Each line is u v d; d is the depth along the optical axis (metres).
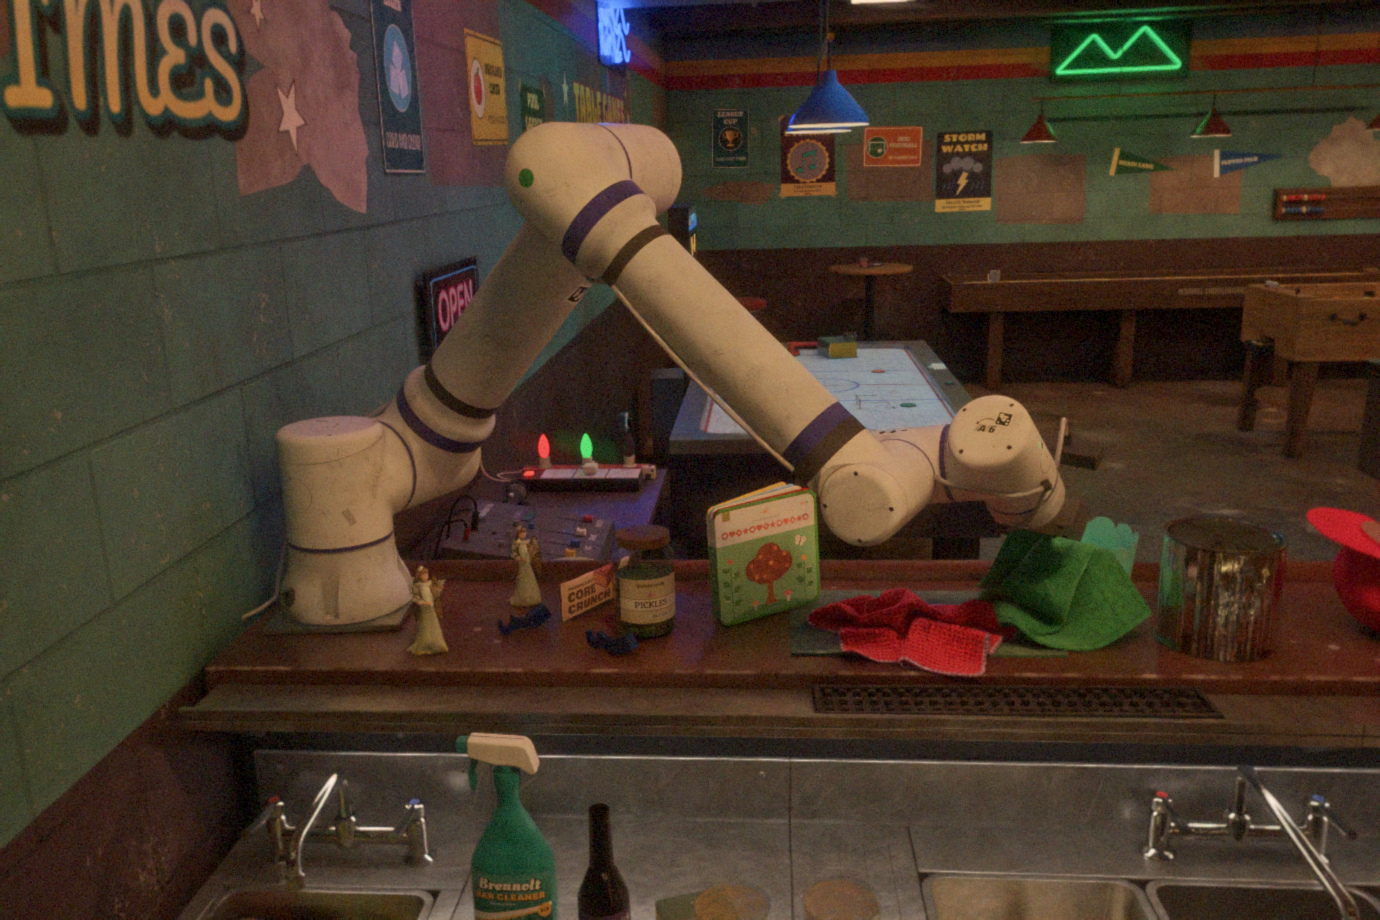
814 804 1.660
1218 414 7.652
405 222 2.566
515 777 1.385
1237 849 1.578
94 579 1.388
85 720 1.369
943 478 1.410
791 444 1.341
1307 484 6.028
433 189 2.780
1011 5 7.520
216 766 1.686
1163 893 1.511
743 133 8.900
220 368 1.705
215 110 1.695
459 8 3.025
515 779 1.385
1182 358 9.076
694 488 4.020
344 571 1.710
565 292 1.638
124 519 1.452
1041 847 1.593
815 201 8.990
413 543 2.606
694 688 1.551
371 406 2.340
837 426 1.330
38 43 1.291
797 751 1.656
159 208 1.540
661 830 1.658
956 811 1.645
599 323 5.422
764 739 1.655
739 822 1.672
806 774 1.649
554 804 1.695
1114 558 1.586
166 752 1.549
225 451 1.718
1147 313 9.008
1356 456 6.535
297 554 1.718
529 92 3.885
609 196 1.390
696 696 1.527
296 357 1.975
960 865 1.558
